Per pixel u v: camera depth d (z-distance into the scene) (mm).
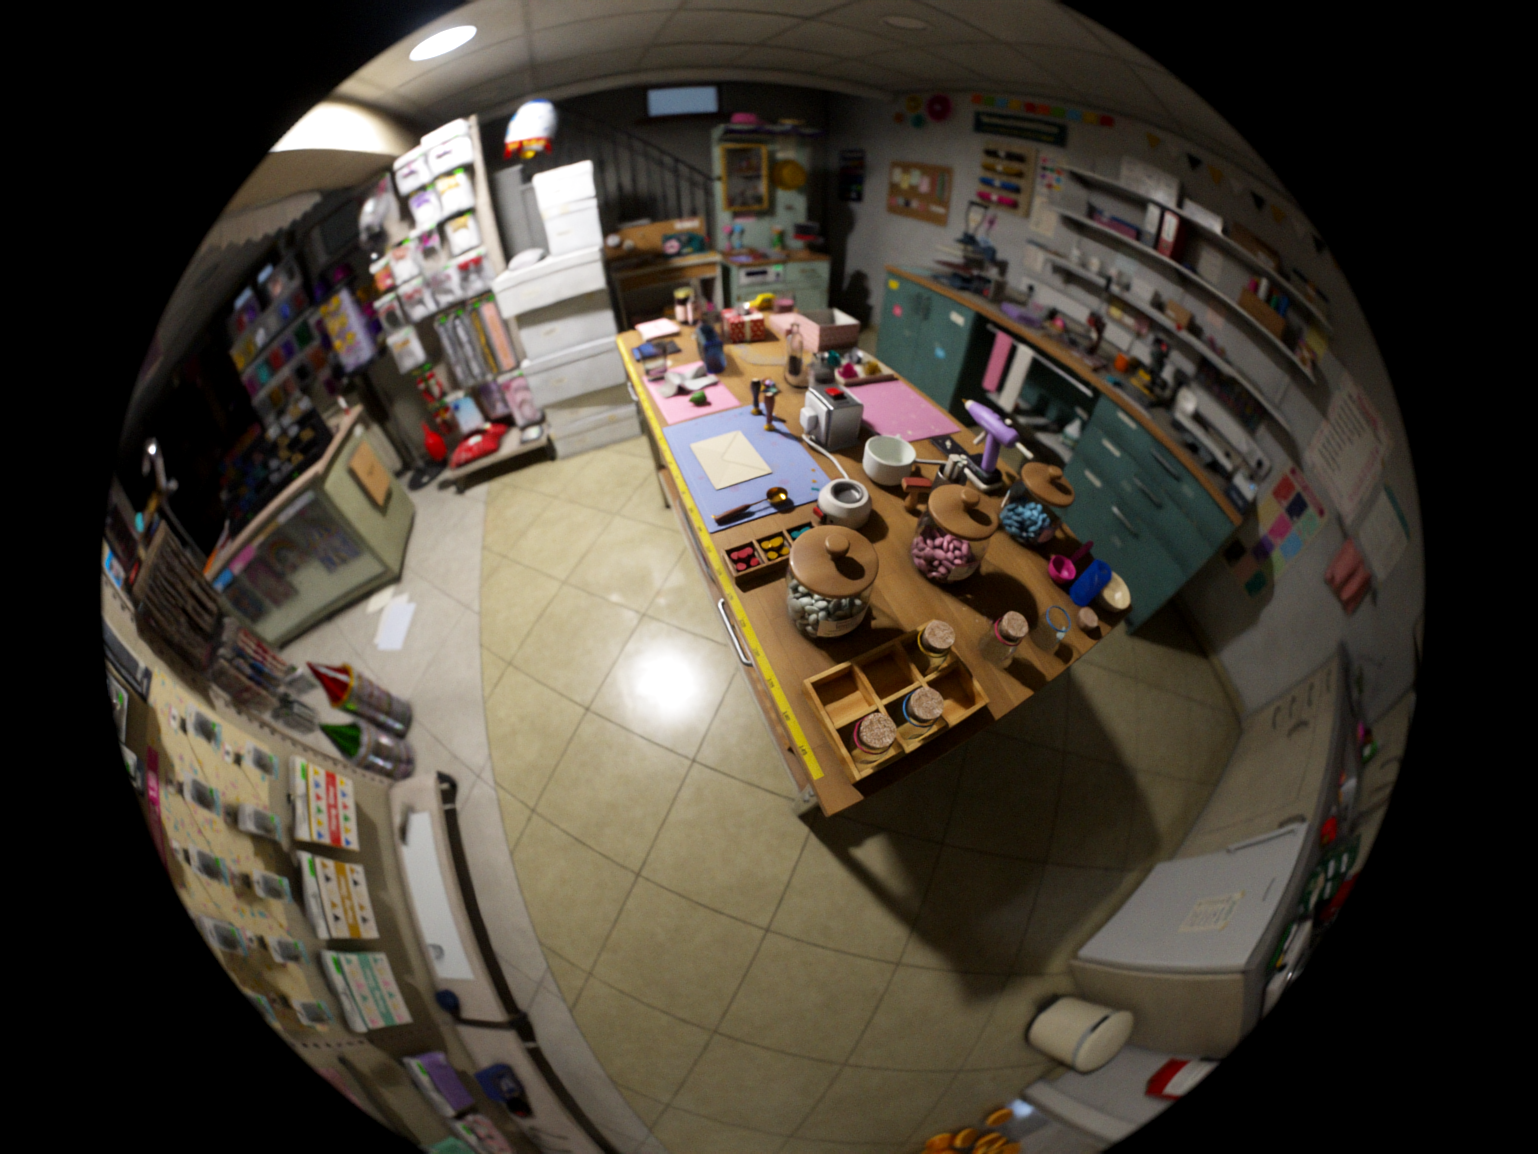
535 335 1618
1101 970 579
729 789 1260
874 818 1189
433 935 712
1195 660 1391
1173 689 1324
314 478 1053
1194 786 1027
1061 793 1159
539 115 716
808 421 777
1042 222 1337
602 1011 767
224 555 809
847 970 888
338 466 1248
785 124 1483
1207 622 1369
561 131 1510
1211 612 1333
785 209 2214
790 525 695
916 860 1094
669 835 1167
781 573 639
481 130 1122
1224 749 1077
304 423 973
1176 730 1206
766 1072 647
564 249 1358
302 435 959
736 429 856
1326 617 524
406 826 914
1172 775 1091
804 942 958
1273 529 834
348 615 1644
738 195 1969
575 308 1598
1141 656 1445
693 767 1302
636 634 1595
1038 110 694
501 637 1584
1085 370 1252
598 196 2212
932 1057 624
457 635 1586
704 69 1014
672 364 1075
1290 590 773
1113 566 1505
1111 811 1075
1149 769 1136
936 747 479
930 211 2001
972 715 501
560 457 2252
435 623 1621
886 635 575
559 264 1346
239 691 440
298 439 971
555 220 1211
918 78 946
